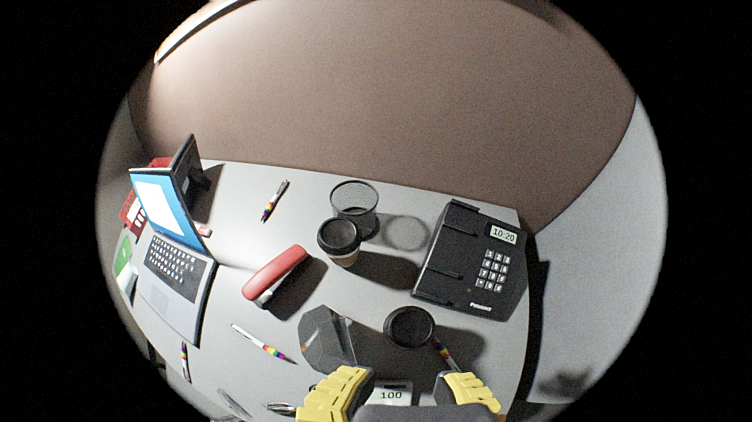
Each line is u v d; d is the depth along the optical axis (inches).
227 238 14.34
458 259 13.24
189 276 10.92
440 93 11.36
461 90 10.78
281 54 9.67
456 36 7.53
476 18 5.90
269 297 11.70
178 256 11.64
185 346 7.18
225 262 13.01
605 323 5.92
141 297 7.59
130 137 13.65
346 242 10.90
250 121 15.33
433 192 19.27
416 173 18.14
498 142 13.41
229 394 5.76
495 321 11.89
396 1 5.96
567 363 7.47
